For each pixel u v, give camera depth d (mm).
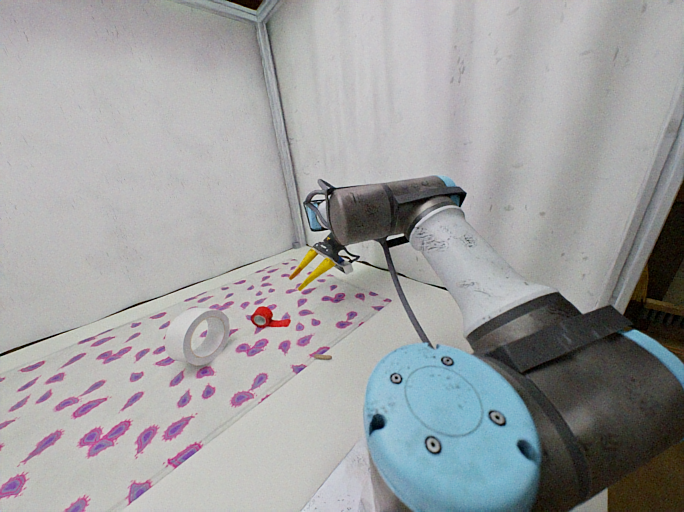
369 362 408
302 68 725
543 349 145
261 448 297
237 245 894
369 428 119
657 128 289
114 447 316
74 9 515
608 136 325
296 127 844
